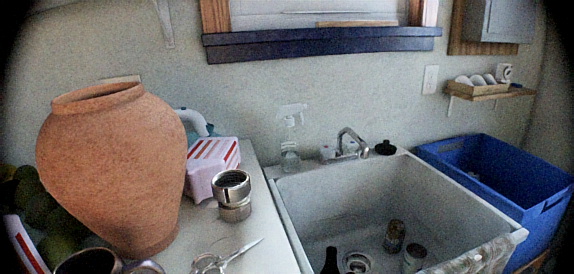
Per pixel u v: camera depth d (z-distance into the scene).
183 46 0.705
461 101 1.072
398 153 0.939
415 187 0.905
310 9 0.815
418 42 0.886
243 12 0.766
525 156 0.953
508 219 0.581
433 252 0.836
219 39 0.684
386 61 0.897
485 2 0.792
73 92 0.340
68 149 0.261
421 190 0.876
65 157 0.260
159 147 0.316
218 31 0.698
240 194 0.438
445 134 1.120
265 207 0.499
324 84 0.867
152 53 0.689
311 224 0.930
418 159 0.890
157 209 0.346
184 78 0.739
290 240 0.579
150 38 0.672
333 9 0.834
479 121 1.155
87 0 0.585
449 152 1.133
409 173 0.928
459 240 0.728
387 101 0.964
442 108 1.055
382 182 0.954
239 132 0.852
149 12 0.646
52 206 0.430
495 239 0.520
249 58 0.755
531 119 1.266
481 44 0.970
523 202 0.979
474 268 0.485
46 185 0.277
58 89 0.648
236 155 0.625
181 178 0.379
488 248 0.498
